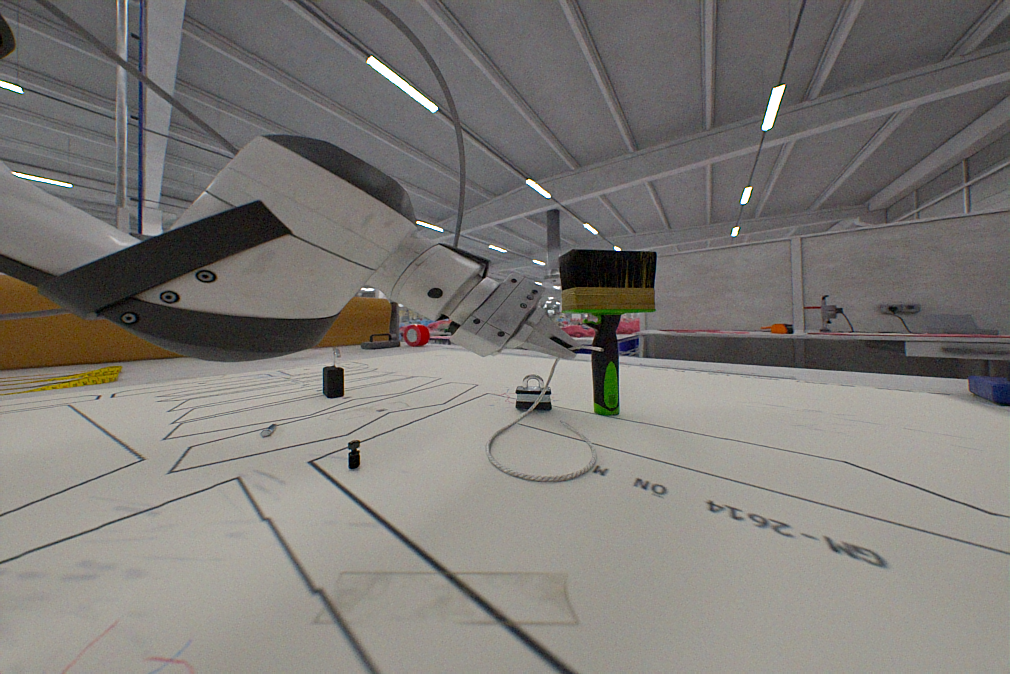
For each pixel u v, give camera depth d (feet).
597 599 0.353
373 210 0.490
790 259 8.162
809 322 7.926
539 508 0.525
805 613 0.334
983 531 0.458
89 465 0.702
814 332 6.957
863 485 0.587
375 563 0.409
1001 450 0.734
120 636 0.316
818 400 1.194
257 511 0.524
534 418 1.008
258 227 0.422
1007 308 6.111
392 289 0.769
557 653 0.296
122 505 0.545
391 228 0.541
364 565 0.405
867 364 7.289
